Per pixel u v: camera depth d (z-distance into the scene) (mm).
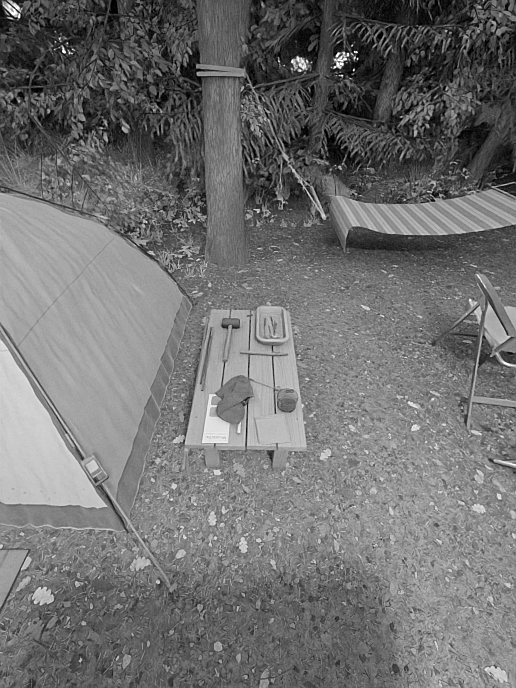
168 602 1210
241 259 3338
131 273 2004
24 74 3702
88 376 1428
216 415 1319
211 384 1454
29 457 1243
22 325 1213
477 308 2068
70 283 1538
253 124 3667
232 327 1753
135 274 2036
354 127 4031
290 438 1255
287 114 3926
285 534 1406
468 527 1462
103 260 1809
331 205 3503
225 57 2310
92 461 1192
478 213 3133
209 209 3049
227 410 1335
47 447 1233
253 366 1554
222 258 3249
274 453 1546
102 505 1324
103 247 1820
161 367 1983
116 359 1645
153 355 1941
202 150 3788
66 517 1351
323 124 4140
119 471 1428
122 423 1531
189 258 3408
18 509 1330
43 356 1252
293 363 1581
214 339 1698
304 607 1215
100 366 1519
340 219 3115
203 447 1232
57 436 1201
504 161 5104
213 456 1559
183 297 2588
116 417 1505
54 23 3629
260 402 1386
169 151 5863
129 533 1359
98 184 3154
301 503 1509
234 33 2267
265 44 4508
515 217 2903
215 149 2681
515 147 4558
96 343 1546
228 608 1203
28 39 4069
